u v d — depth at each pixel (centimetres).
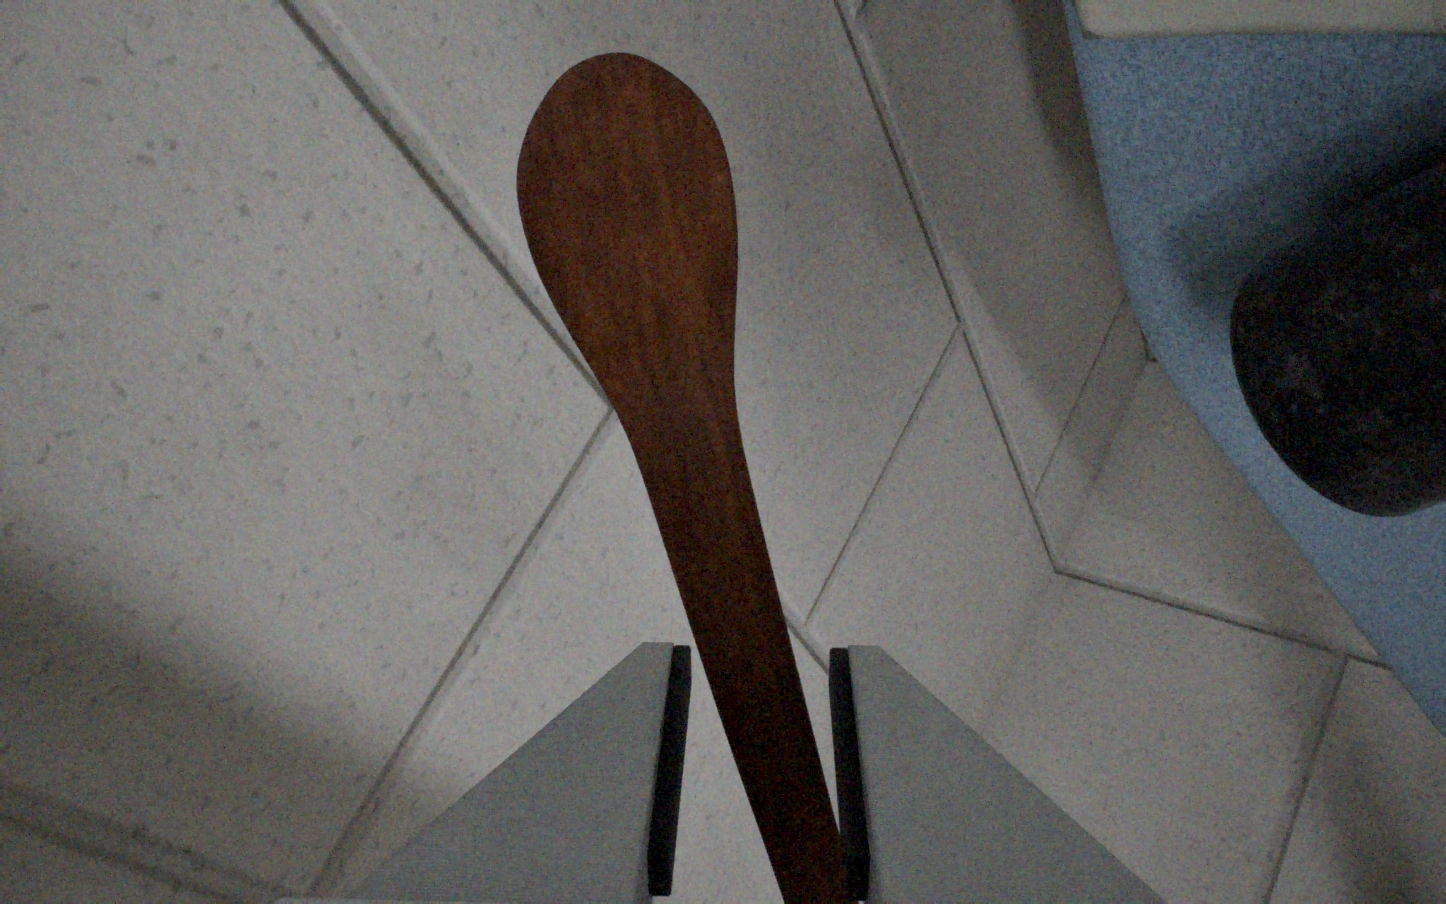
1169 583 83.8
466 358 37.4
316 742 35.8
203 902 33.8
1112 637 83.3
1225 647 79.6
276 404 32.3
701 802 54.5
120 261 28.1
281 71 30.3
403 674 38.1
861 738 11.3
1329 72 33.1
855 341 56.8
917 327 61.6
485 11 35.1
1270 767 74.3
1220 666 79.1
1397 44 31.4
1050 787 79.2
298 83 30.8
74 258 27.2
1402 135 33.6
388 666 37.5
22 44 25.4
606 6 39.0
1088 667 82.8
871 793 10.5
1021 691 83.8
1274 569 81.2
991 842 9.8
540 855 9.7
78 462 28.3
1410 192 30.8
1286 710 75.8
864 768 10.8
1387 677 74.5
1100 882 9.3
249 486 32.1
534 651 42.9
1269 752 74.8
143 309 28.8
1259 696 77.0
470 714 41.0
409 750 39.0
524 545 41.3
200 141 29.0
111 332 28.3
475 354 37.6
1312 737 74.3
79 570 28.9
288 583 33.8
